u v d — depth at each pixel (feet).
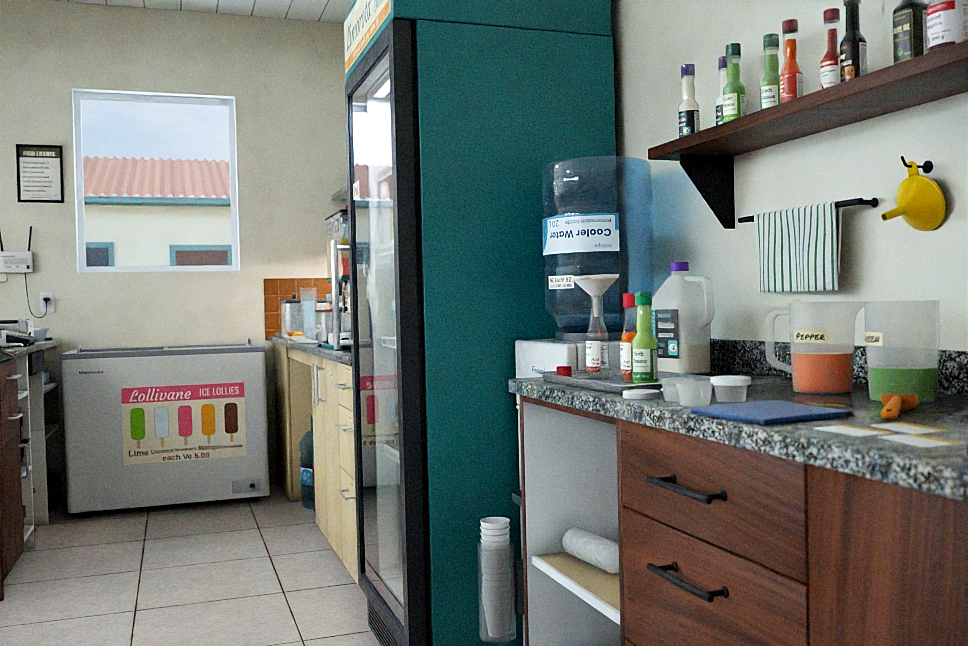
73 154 16.514
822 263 5.316
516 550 7.611
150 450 15.183
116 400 14.994
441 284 7.357
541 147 7.644
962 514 2.712
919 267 4.844
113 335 16.787
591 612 6.386
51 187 16.378
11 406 11.365
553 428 6.268
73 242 16.534
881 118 5.070
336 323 9.121
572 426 6.317
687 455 4.186
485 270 7.486
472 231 7.443
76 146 16.738
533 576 6.230
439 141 7.337
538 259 7.647
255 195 17.636
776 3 5.913
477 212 7.455
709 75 6.677
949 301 4.661
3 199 16.129
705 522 4.058
